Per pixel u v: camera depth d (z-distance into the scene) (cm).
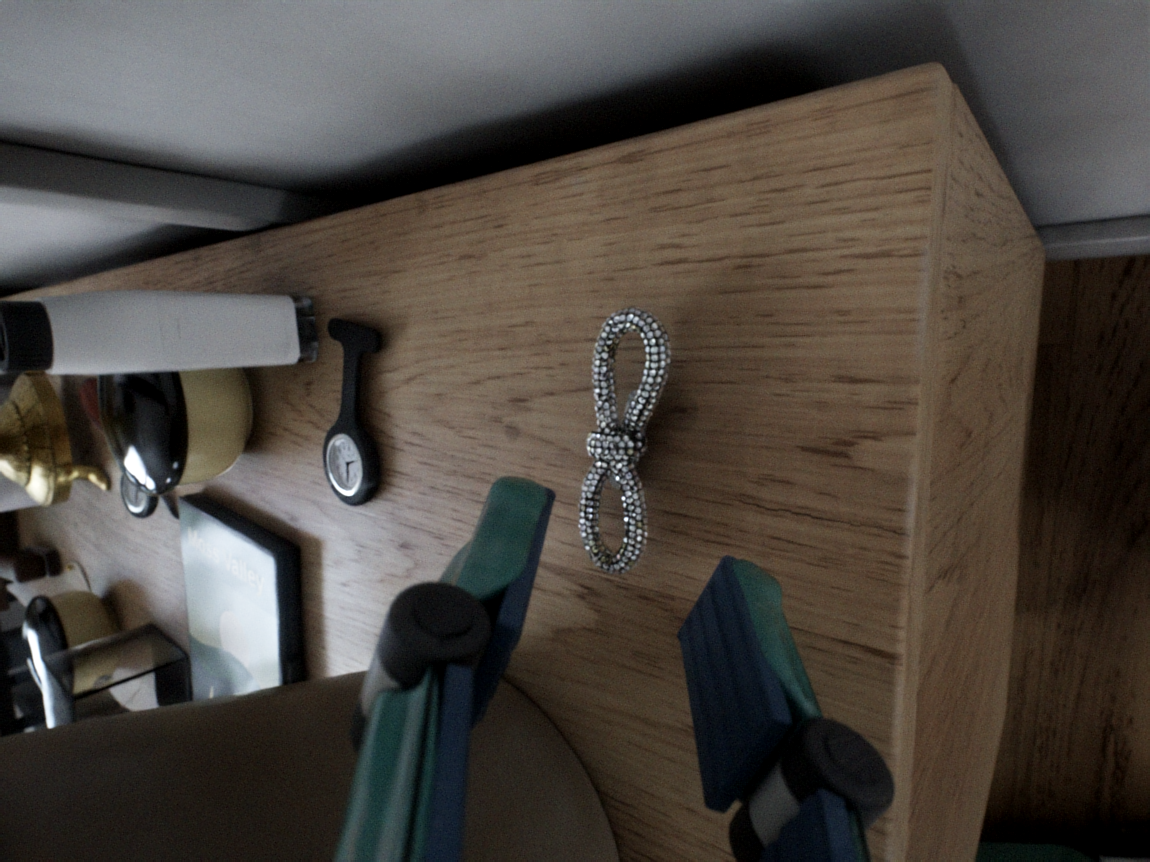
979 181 20.1
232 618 40.1
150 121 23.4
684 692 21.1
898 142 15.1
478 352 25.1
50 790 14.7
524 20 16.6
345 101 21.9
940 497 18.9
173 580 49.9
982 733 38.3
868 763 9.5
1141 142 29.0
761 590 12.8
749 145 17.4
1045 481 64.8
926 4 16.3
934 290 15.7
